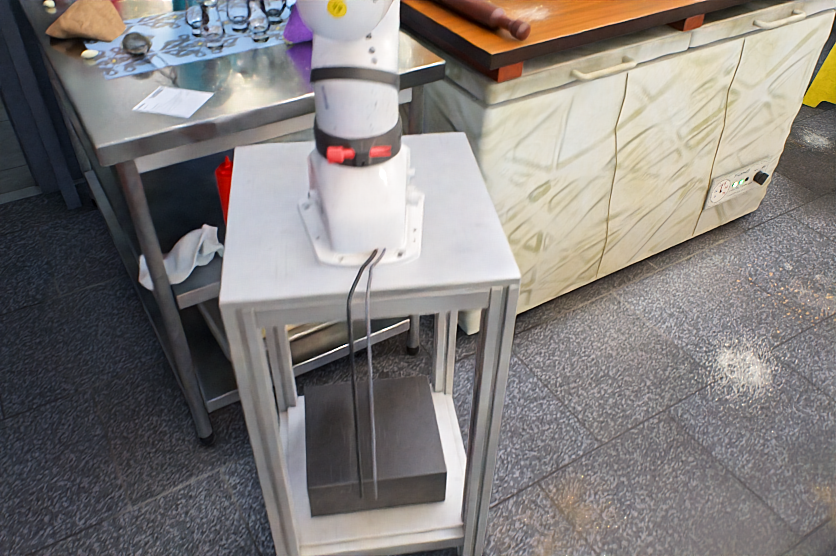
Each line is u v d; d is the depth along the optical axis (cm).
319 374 183.2
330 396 145.1
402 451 135.1
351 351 91.8
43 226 230.4
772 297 208.1
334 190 92.6
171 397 176.8
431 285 91.1
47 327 195.0
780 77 196.2
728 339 194.7
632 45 158.0
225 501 154.8
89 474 159.6
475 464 118.8
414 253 94.5
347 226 91.8
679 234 216.2
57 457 162.9
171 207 159.7
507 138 152.4
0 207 238.2
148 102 120.8
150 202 161.1
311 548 131.8
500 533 149.8
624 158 179.7
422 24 153.6
